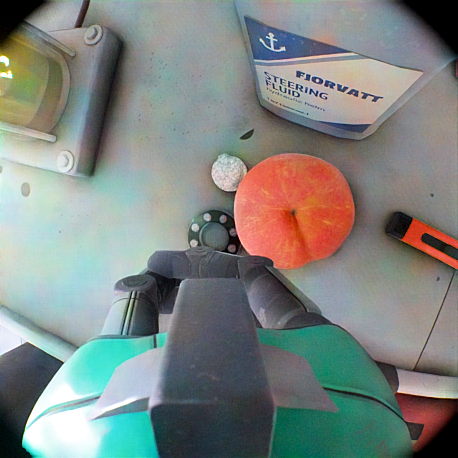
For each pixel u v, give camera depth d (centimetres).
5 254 31.0
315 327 6.3
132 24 23.9
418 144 19.3
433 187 19.4
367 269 21.2
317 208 14.8
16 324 29.9
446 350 20.1
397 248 20.5
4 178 29.8
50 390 5.2
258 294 9.8
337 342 5.7
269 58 12.7
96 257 27.4
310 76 12.7
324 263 22.0
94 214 26.9
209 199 23.8
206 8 22.1
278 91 16.3
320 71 11.8
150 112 24.3
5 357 37.0
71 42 22.4
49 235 28.7
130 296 10.8
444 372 20.3
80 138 23.3
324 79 12.4
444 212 19.3
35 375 36.6
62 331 29.8
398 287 20.8
